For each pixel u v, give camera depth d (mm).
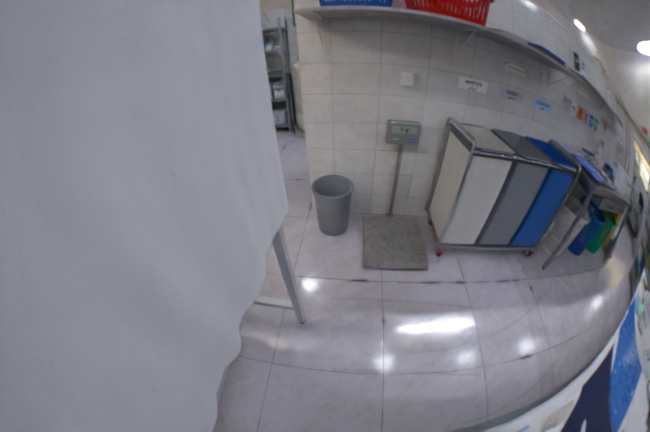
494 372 901
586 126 983
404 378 984
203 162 276
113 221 149
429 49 1066
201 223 295
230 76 326
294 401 927
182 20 172
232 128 359
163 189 228
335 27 1062
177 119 217
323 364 1077
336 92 1339
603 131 876
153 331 209
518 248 1415
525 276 1344
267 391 963
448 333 1141
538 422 168
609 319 658
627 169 937
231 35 297
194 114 243
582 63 589
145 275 188
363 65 1202
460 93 1207
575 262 1321
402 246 1572
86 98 98
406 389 938
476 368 949
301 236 1803
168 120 206
